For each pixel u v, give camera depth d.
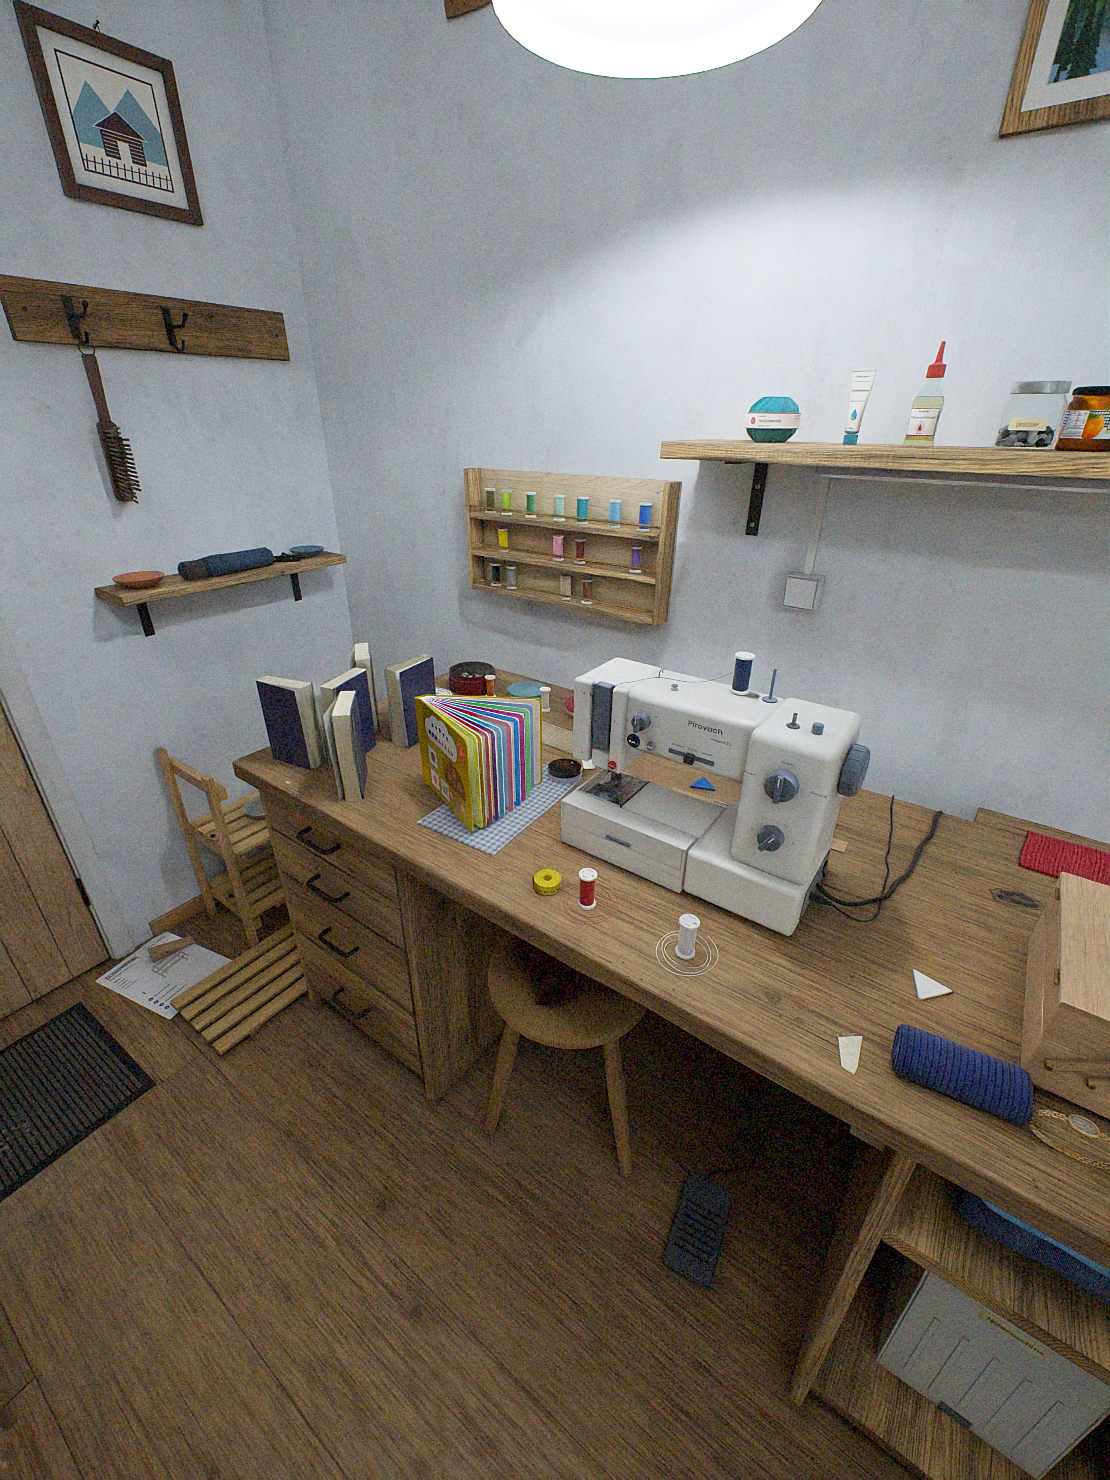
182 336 1.490
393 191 1.435
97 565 1.500
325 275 1.644
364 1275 1.140
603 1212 1.234
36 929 1.613
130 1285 1.124
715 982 0.806
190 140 1.420
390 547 1.881
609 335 1.266
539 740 1.183
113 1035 1.574
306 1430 0.966
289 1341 1.058
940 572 1.081
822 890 0.911
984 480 0.872
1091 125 0.806
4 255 1.233
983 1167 0.610
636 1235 1.199
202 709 1.804
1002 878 0.993
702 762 0.883
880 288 0.989
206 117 1.433
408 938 1.193
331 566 2.017
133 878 1.777
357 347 1.670
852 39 0.906
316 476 1.891
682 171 1.089
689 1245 1.156
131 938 1.820
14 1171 1.286
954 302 0.944
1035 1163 0.613
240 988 1.676
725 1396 1.003
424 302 1.495
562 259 1.266
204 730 1.826
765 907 0.868
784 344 1.093
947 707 1.151
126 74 1.297
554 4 0.739
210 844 1.771
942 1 0.842
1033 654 1.046
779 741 0.786
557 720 1.493
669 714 0.887
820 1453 0.949
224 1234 1.195
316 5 1.379
